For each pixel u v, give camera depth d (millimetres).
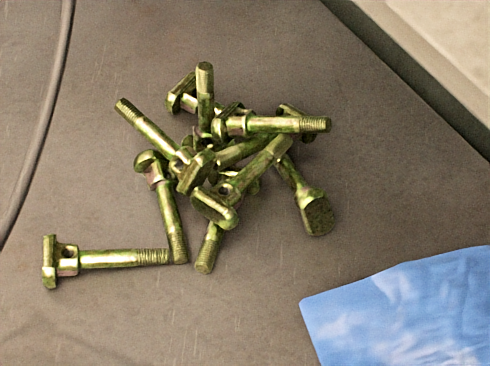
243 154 721
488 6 371
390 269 673
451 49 360
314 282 689
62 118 772
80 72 799
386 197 729
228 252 703
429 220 717
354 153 751
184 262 696
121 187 735
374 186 734
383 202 726
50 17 833
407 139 758
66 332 669
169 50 811
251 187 724
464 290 654
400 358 646
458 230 712
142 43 816
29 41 818
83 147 756
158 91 787
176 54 809
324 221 702
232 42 816
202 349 661
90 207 726
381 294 665
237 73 797
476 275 659
